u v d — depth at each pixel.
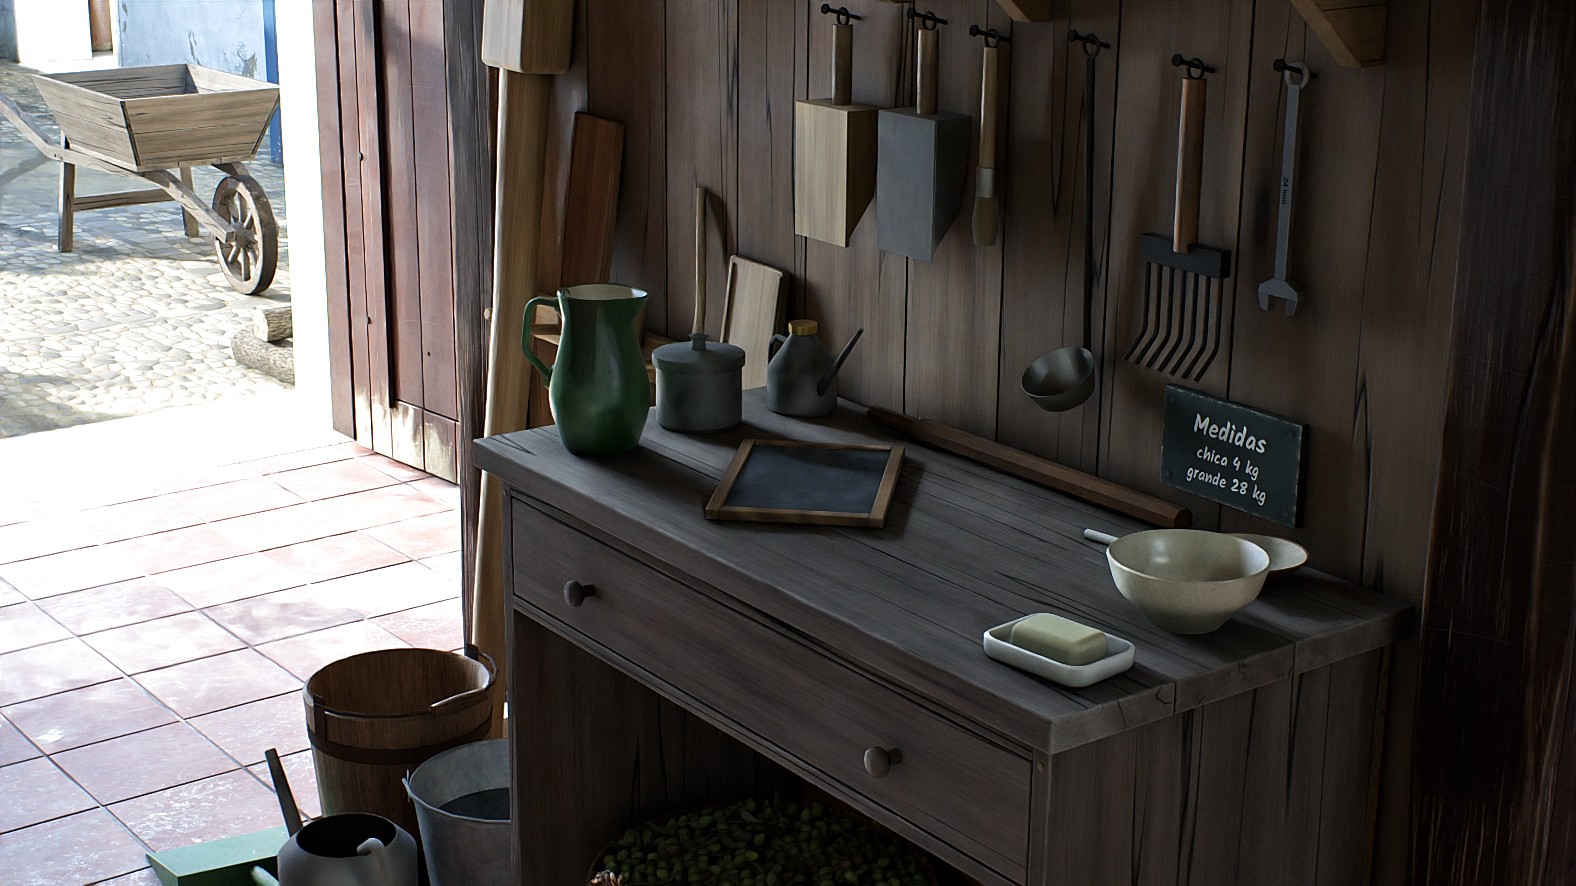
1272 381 2.410
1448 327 2.213
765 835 2.949
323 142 5.572
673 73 3.241
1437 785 2.245
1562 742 2.166
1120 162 2.541
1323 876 2.342
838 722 2.310
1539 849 2.187
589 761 2.981
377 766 3.356
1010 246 2.715
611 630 2.658
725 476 2.632
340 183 5.537
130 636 4.425
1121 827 2.129
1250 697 2.199
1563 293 2.038
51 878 3.466
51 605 4.584
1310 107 2.308
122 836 3.603
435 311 5.260
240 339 6.419
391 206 5.313
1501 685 2.164
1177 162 2.471
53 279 7.453
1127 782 2.119
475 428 3.795
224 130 7.433
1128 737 2.105
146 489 5.317
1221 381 2.470
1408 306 2.248
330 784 3.411
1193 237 2.431
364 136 5.336
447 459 5.336
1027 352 2.721
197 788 3.774
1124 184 2.542
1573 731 2.174
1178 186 2.422
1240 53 2.372
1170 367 2.530
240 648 4.371
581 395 2.708
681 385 2.827
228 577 4.751
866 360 2.982
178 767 3.852
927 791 2.206
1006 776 2.103
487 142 3.607
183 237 8.129
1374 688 2.318
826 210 2.900
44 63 12.738
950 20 2.736
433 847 3.140
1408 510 2.290
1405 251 2.240
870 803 2.287
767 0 3.030
